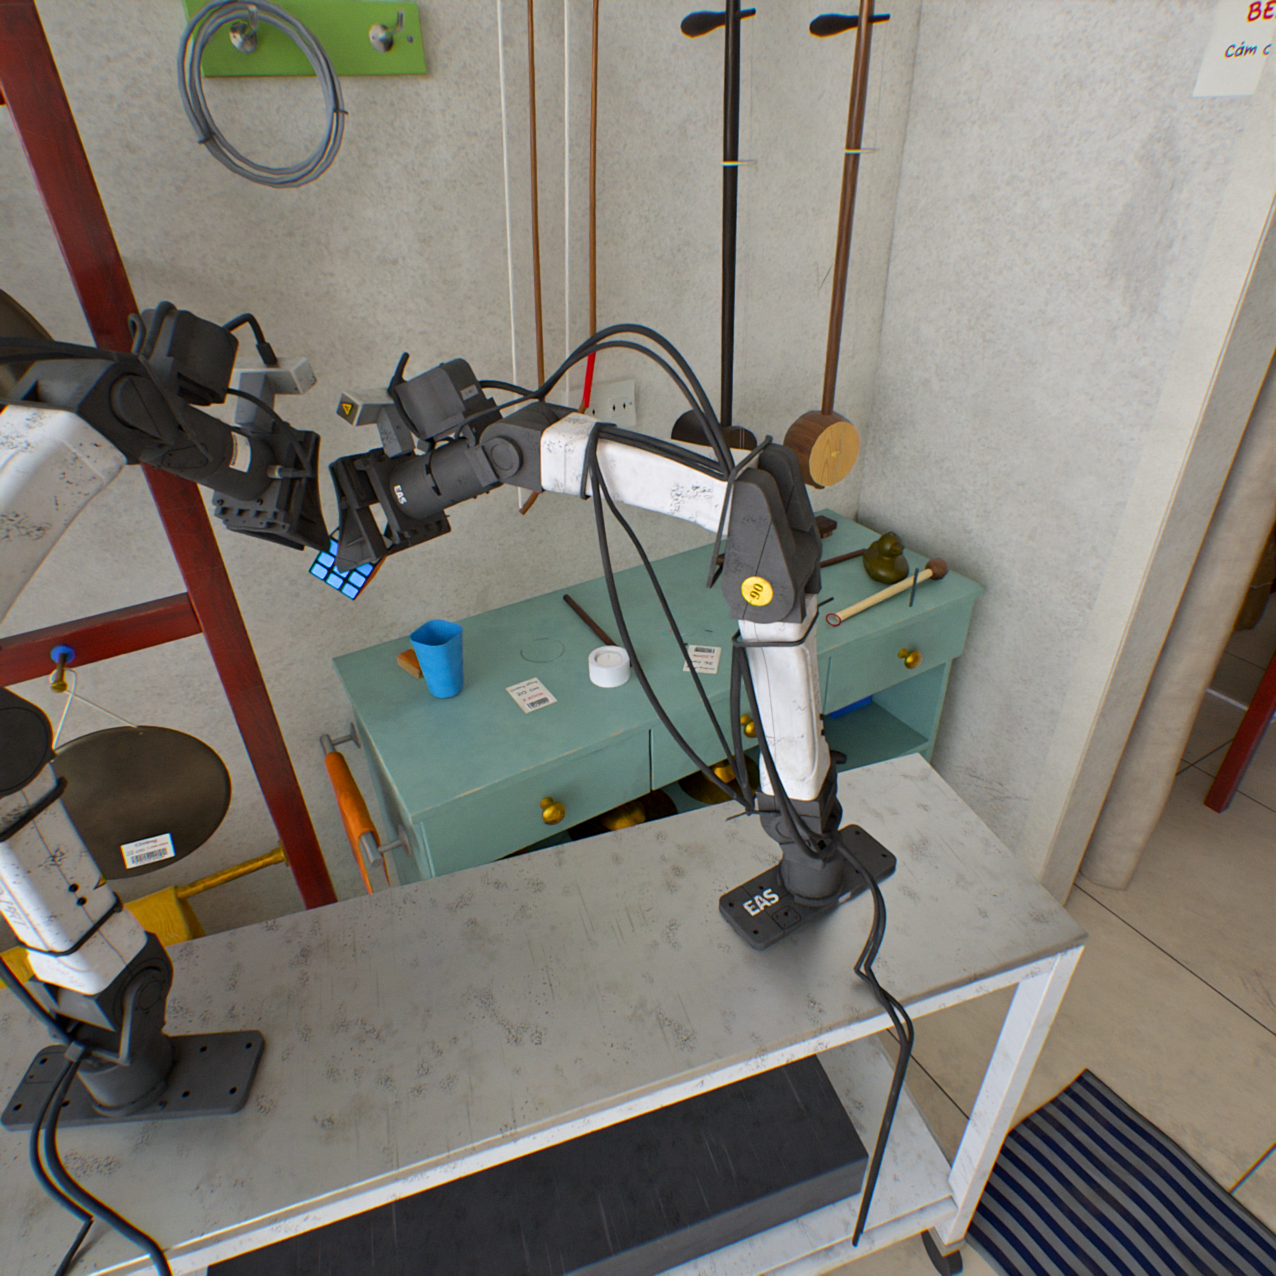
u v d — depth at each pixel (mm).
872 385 1624
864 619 1340
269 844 1388
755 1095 1140
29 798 552
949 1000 801
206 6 825
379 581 1273
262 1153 668
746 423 1504
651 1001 772
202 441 658
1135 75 1072
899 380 1561
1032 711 1521
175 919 1105
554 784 1103
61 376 568
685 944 823
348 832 1215
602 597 1425
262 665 1237
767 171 1296
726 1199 1032
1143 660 1399
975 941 817
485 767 1062
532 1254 988
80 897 610
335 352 1091
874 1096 1233
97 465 570
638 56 1118
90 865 615
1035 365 1313
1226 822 1965
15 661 869
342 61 939
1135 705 1471
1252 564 1375
